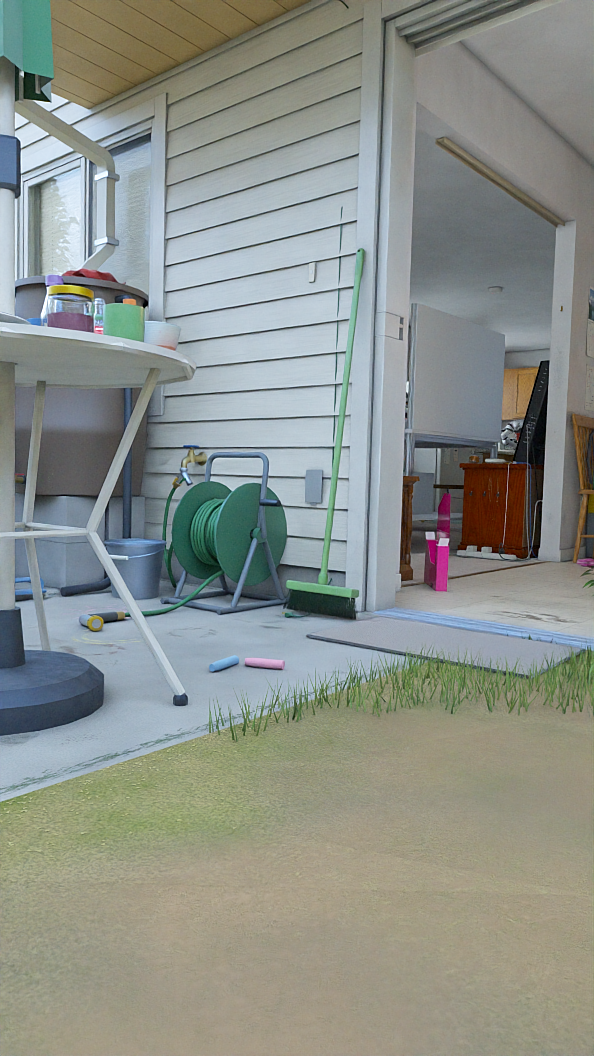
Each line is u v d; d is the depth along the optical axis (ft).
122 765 4.168
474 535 16.480
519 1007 2.332
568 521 15.763
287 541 9.892
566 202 14.582
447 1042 2.172
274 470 9.962
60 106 12.751
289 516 9.847
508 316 29.792
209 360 10.664
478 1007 2.327
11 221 4.941
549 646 7.308
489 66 11.869
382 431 8.961
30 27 4.764
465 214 18.499
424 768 4.240
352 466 9.114
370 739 4.687
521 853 3.294
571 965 2.534
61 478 10.120
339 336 9.218
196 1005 2.296
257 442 10.136
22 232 13.640
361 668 6.427
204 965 2.484
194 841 3.329
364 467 9.003
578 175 14.939
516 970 2.500
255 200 10.010
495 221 18.940
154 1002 2.304
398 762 4.320
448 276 24.173
